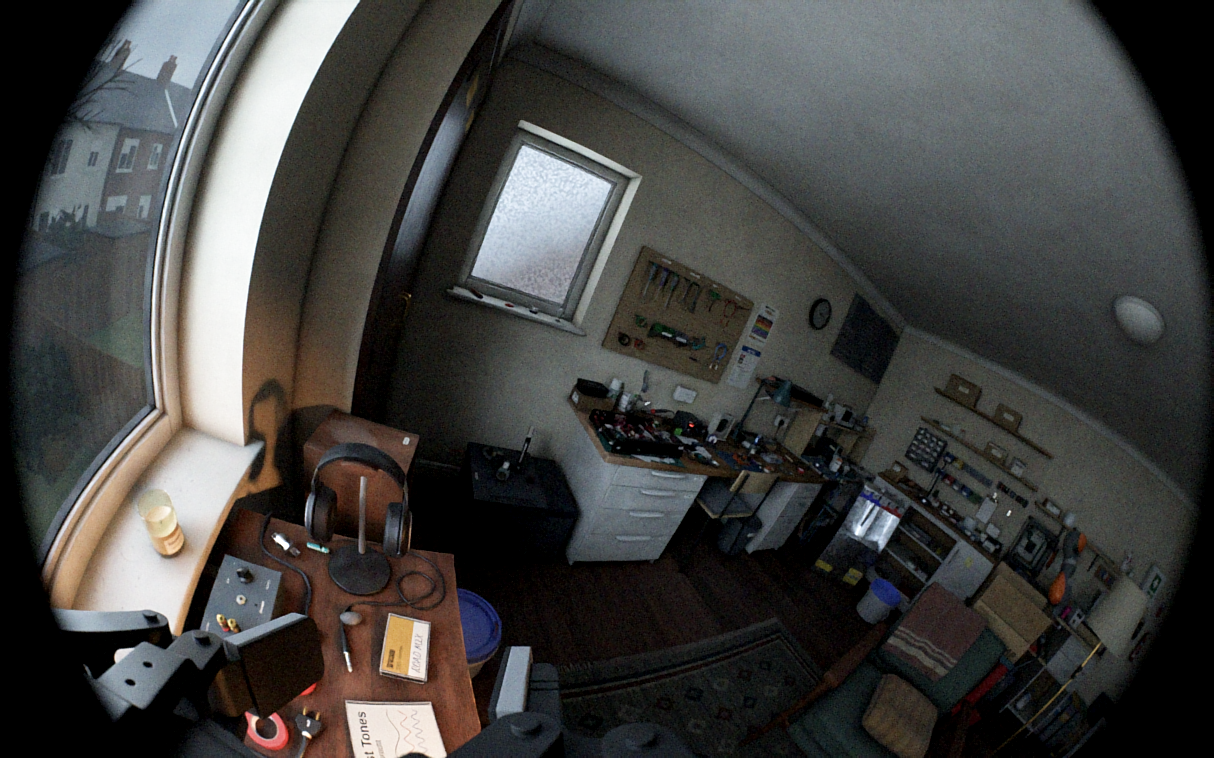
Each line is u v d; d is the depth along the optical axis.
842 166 1.363
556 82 1.471
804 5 0.578
